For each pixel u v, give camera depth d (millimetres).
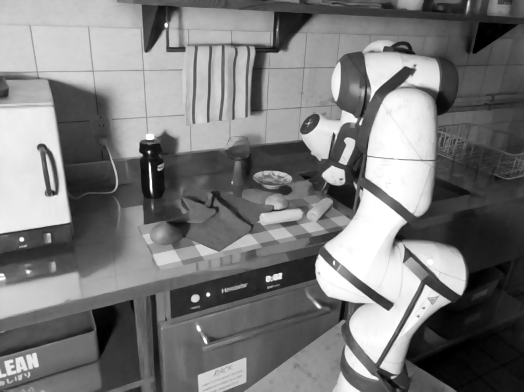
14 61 1206
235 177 1497
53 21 1216
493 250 1629
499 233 1602
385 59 716
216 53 1331
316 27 1608
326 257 695
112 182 1443
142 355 1073
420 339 1801
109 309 1339
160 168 1335
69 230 1063
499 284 2251
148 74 1388
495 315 1973
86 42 1271
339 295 695
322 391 901
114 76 1343
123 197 1369
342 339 1047
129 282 960
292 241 1167
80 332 1237
